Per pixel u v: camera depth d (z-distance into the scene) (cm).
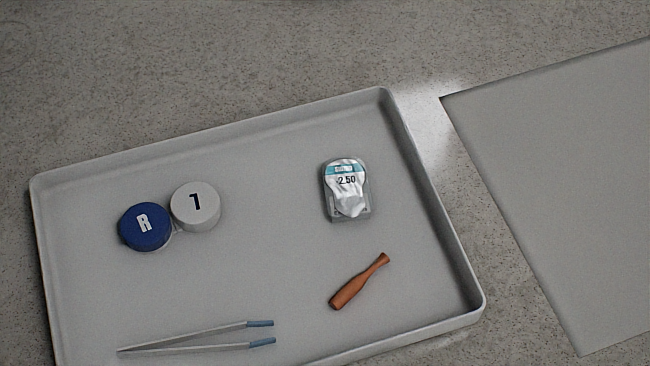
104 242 48.4
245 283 47.0
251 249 48.2
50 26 58.1
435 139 53.0
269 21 58.4
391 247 48.3
